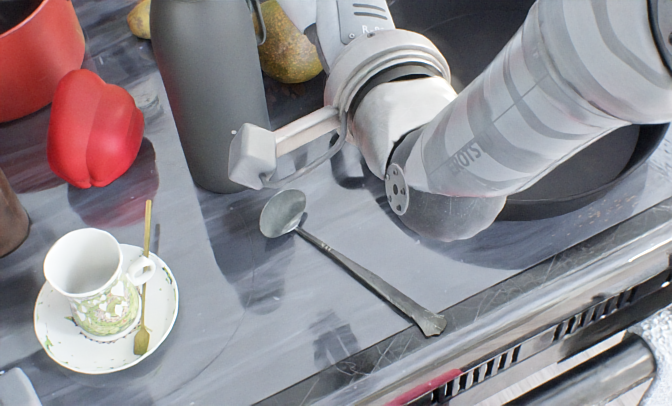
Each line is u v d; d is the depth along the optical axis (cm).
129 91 85.2
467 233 43.7
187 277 74.7
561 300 72.9
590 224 76.3
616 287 75.3
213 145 73.1
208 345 71.4
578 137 33.5
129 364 69.2
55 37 81.1
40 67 81.0
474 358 72.0
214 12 63.3
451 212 42.3
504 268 74.3
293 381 69.7
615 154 79.2
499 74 34.5
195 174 78.1
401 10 84.5
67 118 74.8
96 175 75.9
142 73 86.3
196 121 70.8
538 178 38.4
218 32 64.2
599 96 29.4
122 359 69.9
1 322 73.0
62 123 74.7
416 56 47.1
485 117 35.8
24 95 81.8
